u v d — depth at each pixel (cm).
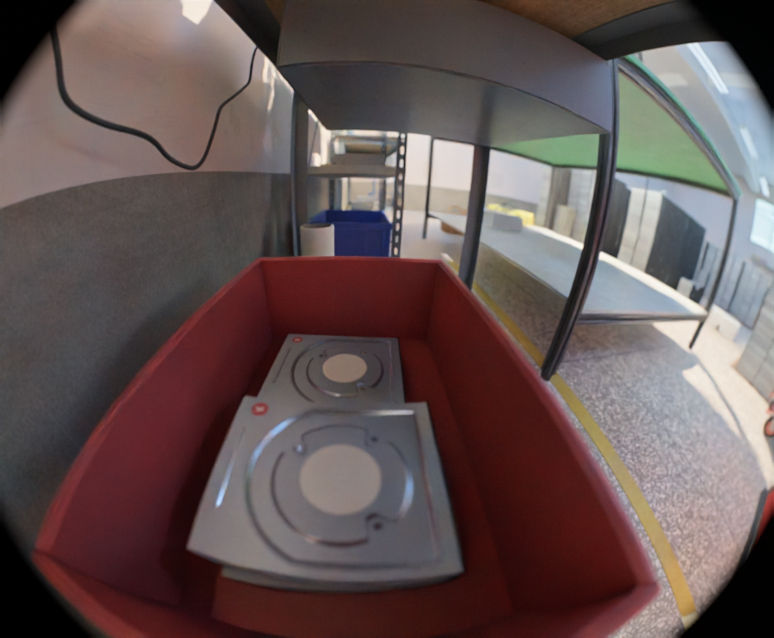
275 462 15.8
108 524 5.7
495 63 19.2
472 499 20.4
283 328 42.9
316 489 14.1
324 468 15.7
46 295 8.9
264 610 9.6
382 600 11.9
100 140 11.6
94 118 7.8
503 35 17.0
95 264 15.0
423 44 18.3
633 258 162.3
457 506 19.9
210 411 21.7
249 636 6.0
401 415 20.9
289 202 87.3
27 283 6.7
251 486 13.7
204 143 31.6
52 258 9.3
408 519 12.9
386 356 34.9
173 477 13.8
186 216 30.8
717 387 45.6
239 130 42.3
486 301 107.3
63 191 9.0
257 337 36.3
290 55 17.9
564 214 226.4
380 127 51.1
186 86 21.6
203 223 36.0
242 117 41.9
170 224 27.3
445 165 404.3
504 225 163.4
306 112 55.1
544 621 5.2
